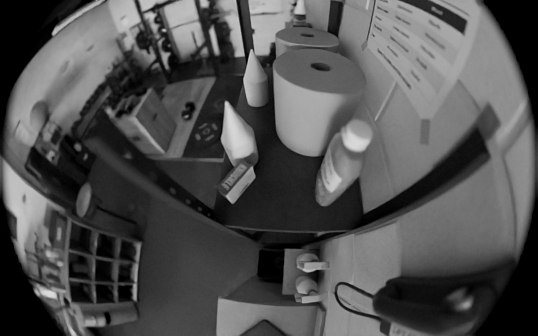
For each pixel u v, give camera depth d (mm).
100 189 1851
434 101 135
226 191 332
